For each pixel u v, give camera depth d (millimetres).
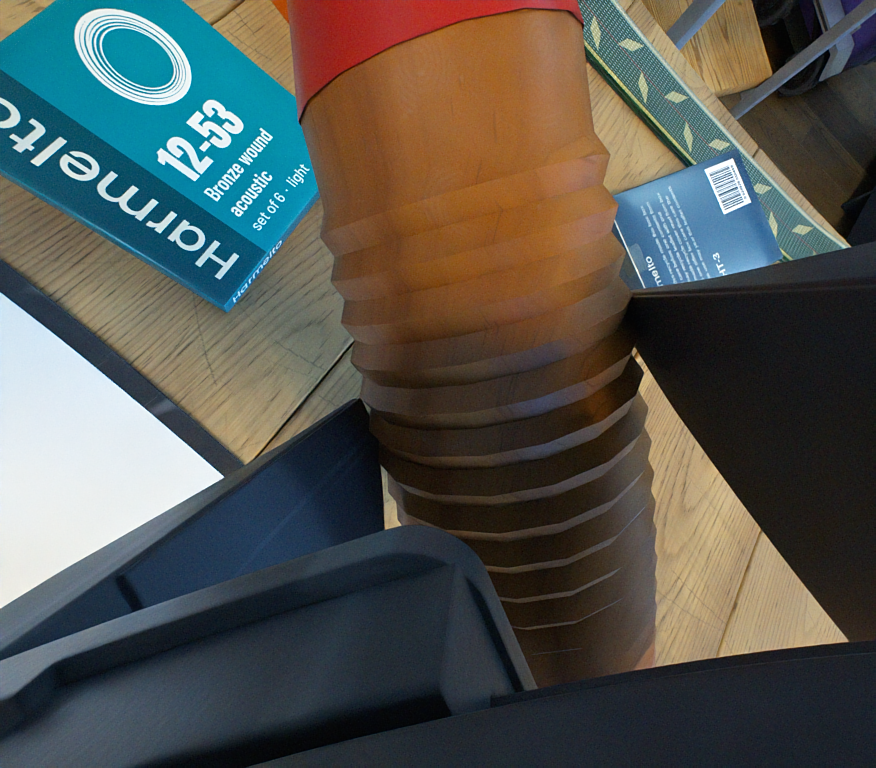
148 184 186
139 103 190
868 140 1859
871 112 1883
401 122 64
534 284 69
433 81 62
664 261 248
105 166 182
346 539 82
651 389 284
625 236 240
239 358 200
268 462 70
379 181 69
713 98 340
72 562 168
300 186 209
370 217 69
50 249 182
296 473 74
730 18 887
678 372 78
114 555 51
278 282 211
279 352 206
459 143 64
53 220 184
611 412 80
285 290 211
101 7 191
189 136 195
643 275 241
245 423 197
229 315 201
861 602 55
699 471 288
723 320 58
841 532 53
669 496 277
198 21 203
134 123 188
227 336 200
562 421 77
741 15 898
